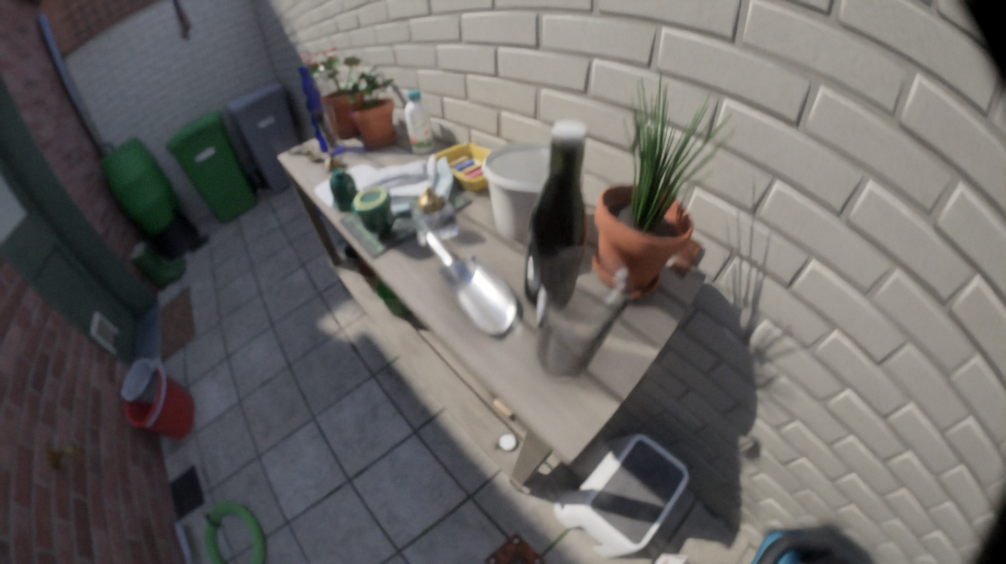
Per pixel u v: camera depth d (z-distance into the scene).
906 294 0.170
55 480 0.334
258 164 2.108
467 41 0.574
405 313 1.162
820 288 0.295
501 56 0.540
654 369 0.708
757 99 0.257
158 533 0.632
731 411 0.551
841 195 0.220
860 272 0.230
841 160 0.202
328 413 1.127
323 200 0.706
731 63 0.256
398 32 0.711
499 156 0.530
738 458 0.577
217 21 1.459
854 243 0.227
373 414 1.120
